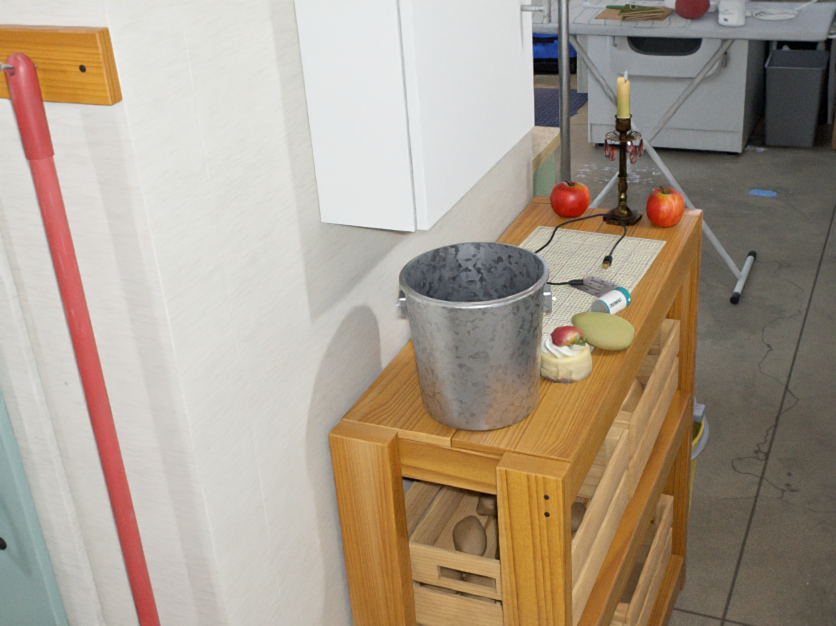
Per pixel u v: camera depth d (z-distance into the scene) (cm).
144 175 109.1
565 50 225.2
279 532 143.6
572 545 158.5
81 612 144.1
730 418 306.8
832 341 339.9
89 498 134.9
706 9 339.8
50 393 128.9
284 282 136.8
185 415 121.3
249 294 129.7
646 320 173.6
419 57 128.7
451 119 139.9
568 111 231.3
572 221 208.0
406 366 164.9
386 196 137.5
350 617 167.4
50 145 106.2
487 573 157.8
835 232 410.1
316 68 133.3
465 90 142.9
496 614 160.8
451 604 163.5
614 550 182.4
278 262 134.9
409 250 170.5
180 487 127.1
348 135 135.7
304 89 135.4
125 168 108.8
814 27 322.3
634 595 208.9
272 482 140.3
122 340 120.0
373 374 164.1
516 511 143.1
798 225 418.1
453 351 141.7
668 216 200.0
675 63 474.3
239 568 135.5
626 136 199.9
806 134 488.5
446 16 134.4
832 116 514.8
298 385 143.4
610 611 176.9
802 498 273.4
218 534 130.0
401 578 157.7
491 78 151.0
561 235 202.7
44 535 139.7
